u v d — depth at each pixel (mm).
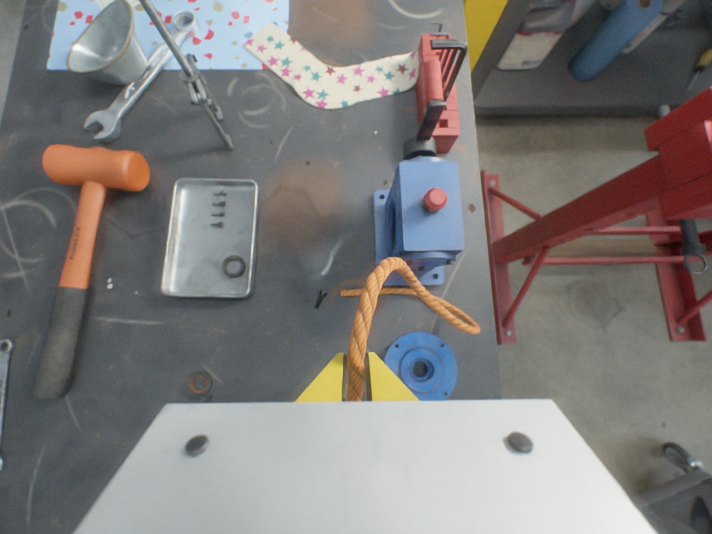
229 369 430
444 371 415
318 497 75
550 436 89
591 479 77
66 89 505
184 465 83
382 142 497
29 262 453
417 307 449
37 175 478
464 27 539
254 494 76
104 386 423
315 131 498
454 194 339
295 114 503
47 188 474
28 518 393
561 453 84
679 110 564
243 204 470
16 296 444
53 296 444
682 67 1329
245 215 467
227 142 471
